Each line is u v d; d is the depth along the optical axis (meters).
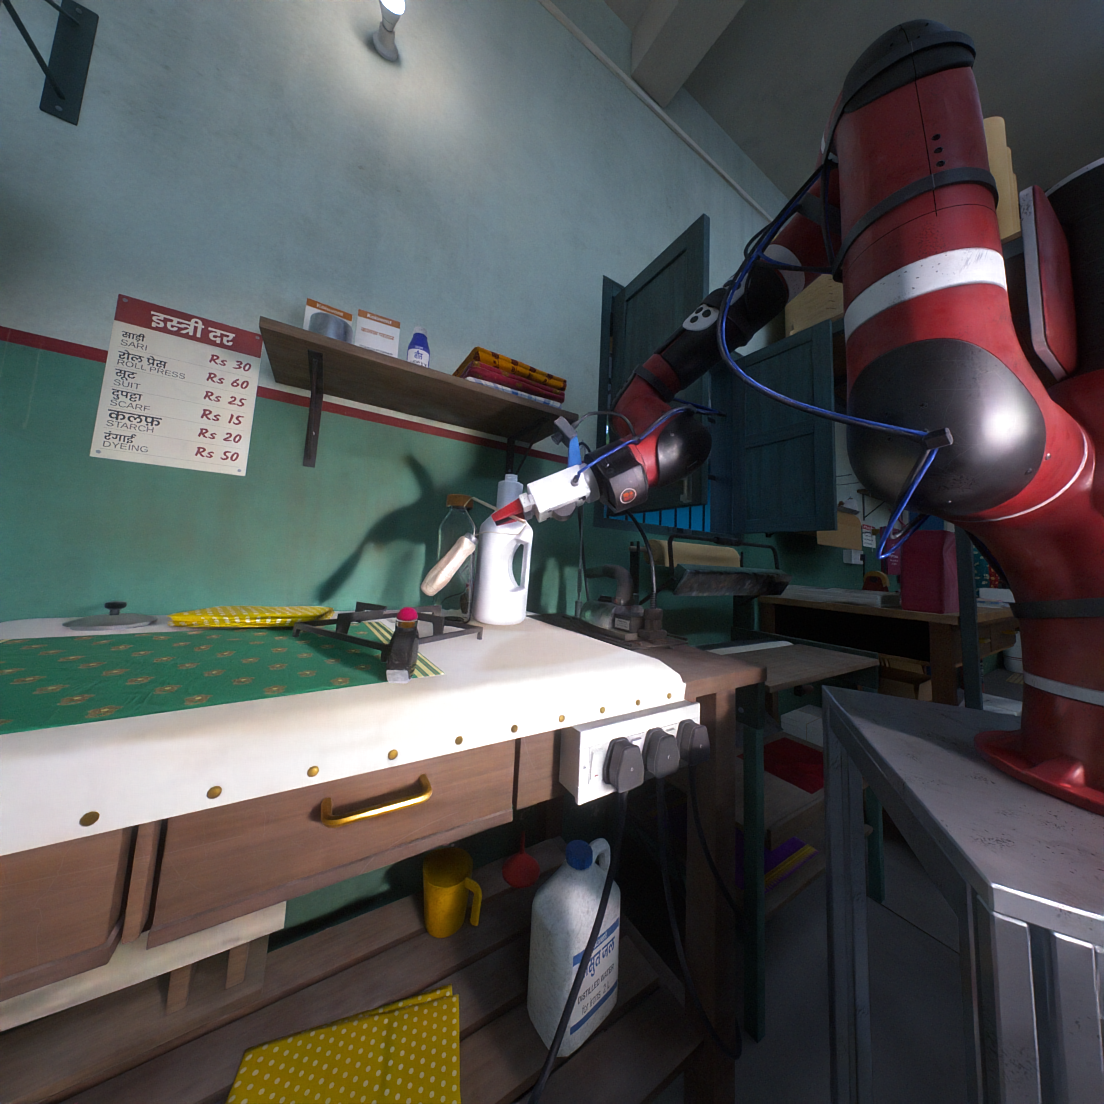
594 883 0.615
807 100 1.698
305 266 0.854
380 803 0.374
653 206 1.515
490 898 0.797
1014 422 0.280
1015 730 0.414
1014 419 0.280
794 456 1.493
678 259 1.115
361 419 0.897
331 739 0.285
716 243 1.738
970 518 0.379
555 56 1.286
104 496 0.667
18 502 0.616
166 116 0.742
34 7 0.658
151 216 0.722
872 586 2.107
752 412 1.657
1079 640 0.330
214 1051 0.531
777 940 0.955
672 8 1.305
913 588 1.302
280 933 0.761
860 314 0.349
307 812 0.342
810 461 1.442
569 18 1.331
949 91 0.327
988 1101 0.219
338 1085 0.502
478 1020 0.582
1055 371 0.359
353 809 0.362
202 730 0.257
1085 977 0.200
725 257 1.771
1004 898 0.216
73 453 0.651
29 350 0.632
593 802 1.188
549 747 0.482
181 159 0.750
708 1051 0.564
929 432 0.295
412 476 0.952
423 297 0.994
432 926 0.705
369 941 0.692
